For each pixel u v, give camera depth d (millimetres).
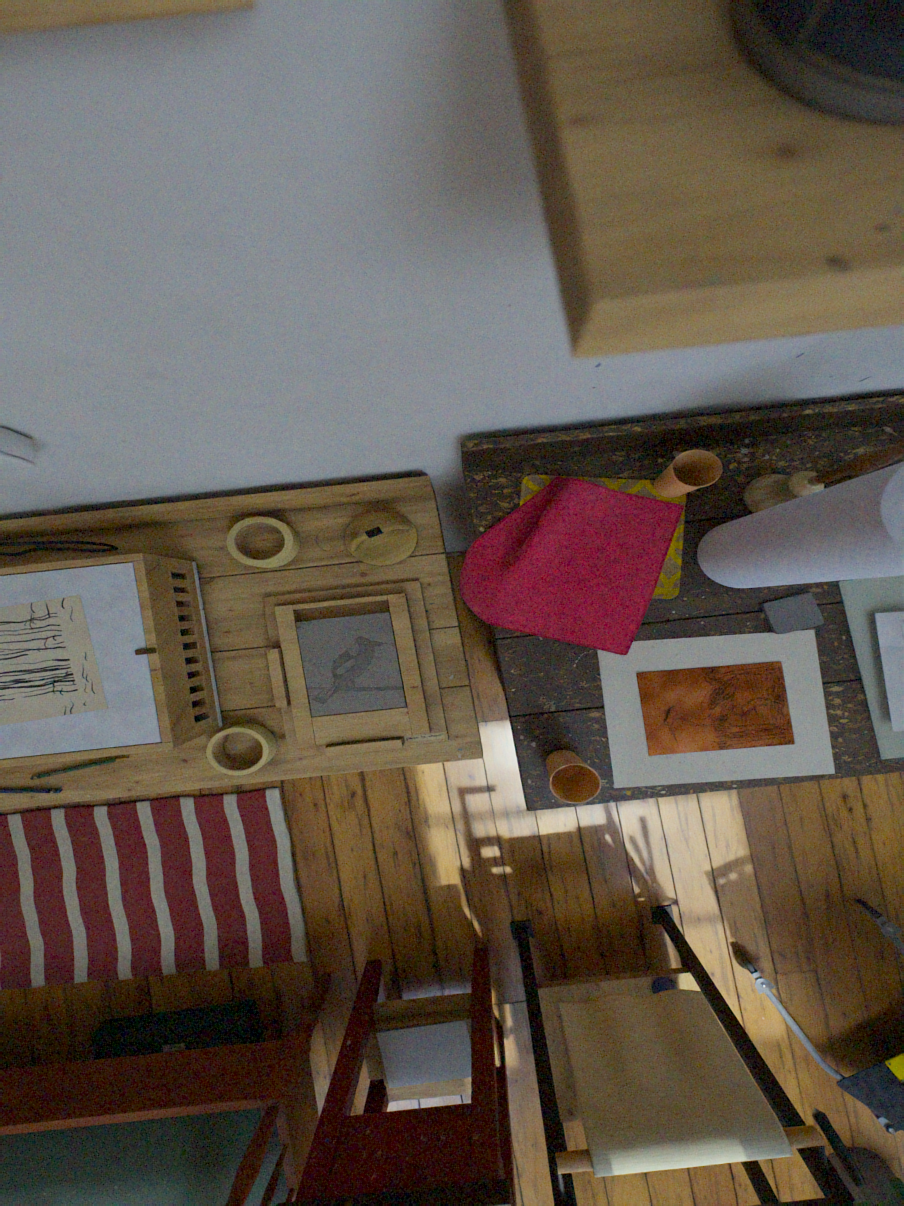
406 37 145
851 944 1347
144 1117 998
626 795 501
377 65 152
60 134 162
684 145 93
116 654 504
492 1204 753
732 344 352
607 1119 763
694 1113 758
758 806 1364
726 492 513
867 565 316
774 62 90
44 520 555
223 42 142
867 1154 1307
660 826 1363
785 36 86
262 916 1349
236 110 160
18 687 502
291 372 327
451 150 182
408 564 612
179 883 1353
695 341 110
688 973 1152
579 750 503
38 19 108
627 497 506
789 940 1349
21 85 147
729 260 92
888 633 495
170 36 139
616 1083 820
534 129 108
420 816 1366
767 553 394
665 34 94
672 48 93
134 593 506
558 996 1150
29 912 1352
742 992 1343
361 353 313
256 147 173
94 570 508
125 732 501
